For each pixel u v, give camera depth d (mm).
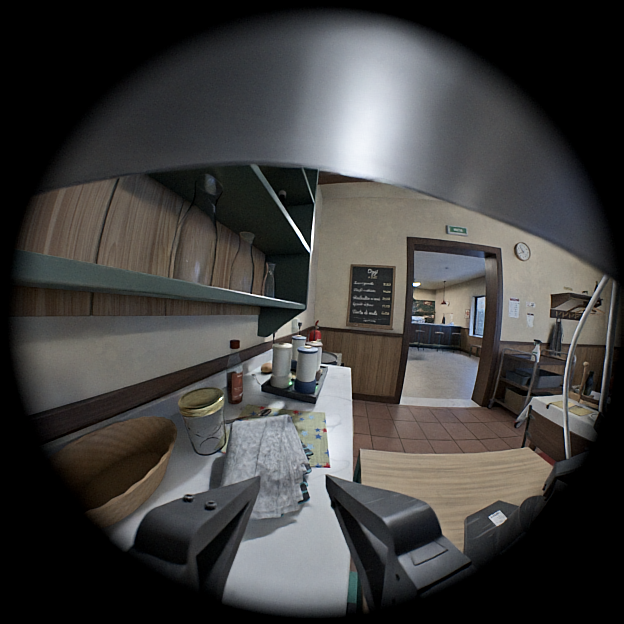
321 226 2135
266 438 251
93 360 181
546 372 1160
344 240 2060
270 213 419
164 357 337
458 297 5729
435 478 201
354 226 2028
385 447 1149
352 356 2028
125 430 179
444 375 2843
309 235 734
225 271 528
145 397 266
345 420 401
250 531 123
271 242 629
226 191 317
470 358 4153
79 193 121
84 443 113
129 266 236
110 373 210
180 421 303
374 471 237
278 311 768
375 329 1963
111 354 215
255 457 208
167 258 319
